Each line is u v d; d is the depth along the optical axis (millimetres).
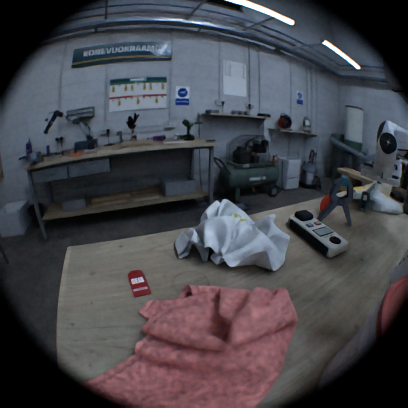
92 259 403
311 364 178
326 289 320
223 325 217
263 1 2408
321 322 249
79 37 1706
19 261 1402
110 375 162
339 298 290
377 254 387
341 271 360
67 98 2021
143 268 395
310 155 3760
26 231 1954
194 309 251
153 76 2410
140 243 479
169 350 198
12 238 1735
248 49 2749
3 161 1792
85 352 189
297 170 3456
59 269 1474
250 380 150
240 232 438
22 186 2074
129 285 345
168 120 2728
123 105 2392
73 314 252
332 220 584
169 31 2204
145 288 339
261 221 479
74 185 2468
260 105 3208
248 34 2396
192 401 132
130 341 230
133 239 493
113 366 180
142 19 1787
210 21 2334
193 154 2955
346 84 3609
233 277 378
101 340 219
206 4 2166
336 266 378
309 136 3722
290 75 3219
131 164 2731
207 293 306
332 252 398
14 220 1748
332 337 214
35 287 1174
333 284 328
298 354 202
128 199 2485
